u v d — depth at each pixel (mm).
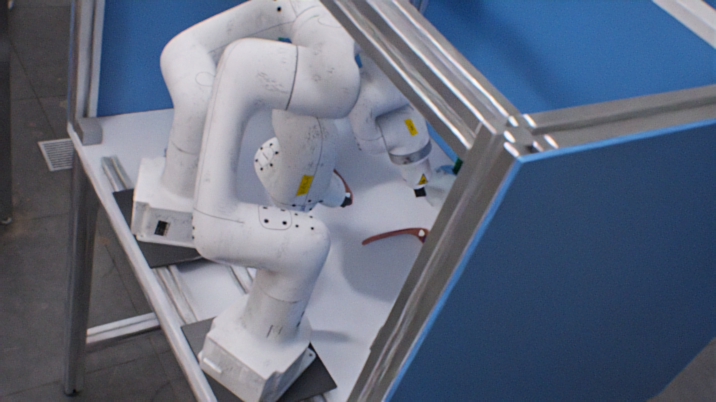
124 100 1506
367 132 1291
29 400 2008
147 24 1410
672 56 1231
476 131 562
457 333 691
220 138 915
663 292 929
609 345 976
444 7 1640
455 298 635
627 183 644
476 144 564
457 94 571
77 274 1714
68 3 3335
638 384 1229
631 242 750
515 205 570
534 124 568
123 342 1985
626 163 615
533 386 935
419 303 673
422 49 603
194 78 1127
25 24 3148
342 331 1284
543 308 757
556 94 1437
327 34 969
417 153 1346
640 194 675
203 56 1169
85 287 1759
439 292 632
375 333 1300
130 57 1443
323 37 965
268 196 1470
